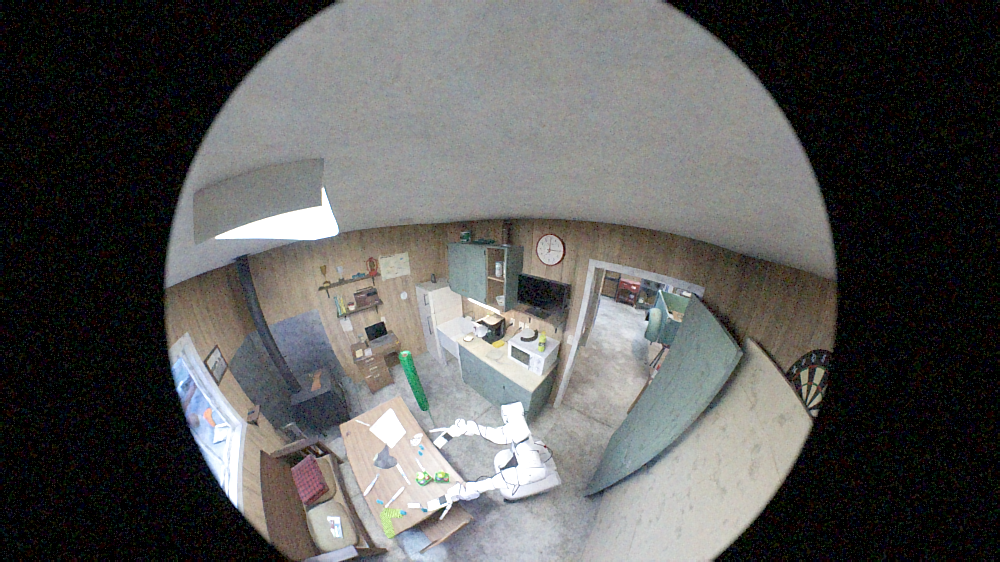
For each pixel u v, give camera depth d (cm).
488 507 101.3
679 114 5.3
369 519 59.0
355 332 221.3
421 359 312.3
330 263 173.8
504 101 10.5
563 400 234.1
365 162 19.0
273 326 116.1
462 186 45.0
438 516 68.8
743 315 50.6
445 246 300.2
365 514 62.3
